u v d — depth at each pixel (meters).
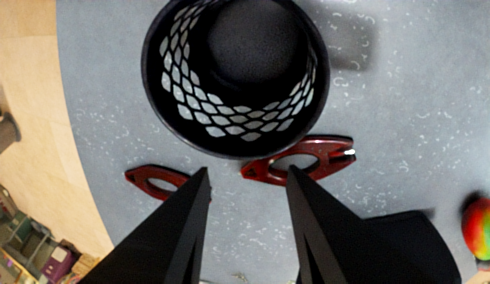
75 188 1.751
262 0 0.175
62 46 0.224
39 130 1.479
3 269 1.955
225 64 0.208
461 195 0.242
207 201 0.071
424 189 0.247
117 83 0.240
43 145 1.561
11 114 1.472
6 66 1.216
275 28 0.185
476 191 0.234
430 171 0.232
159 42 0.132
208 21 0.190
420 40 0.168
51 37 1.053
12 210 2.452
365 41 0.181
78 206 1.905
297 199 0.064
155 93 0.142
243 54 0.201
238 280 0.421
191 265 0.055
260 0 0.175
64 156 1.559
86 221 2.026
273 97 0.194
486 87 0.168
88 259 2.489
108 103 0.256
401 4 0.156
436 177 0.235
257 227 0.321
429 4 0.149
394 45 0.176
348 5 0.168
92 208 1.850
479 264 0.260
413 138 0.217
